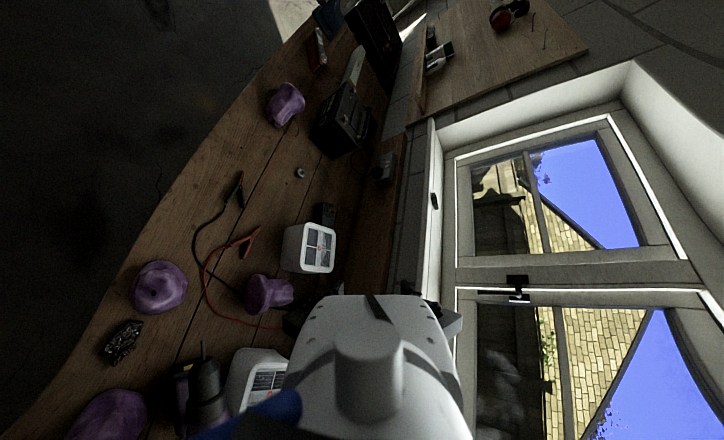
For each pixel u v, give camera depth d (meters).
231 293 0.443
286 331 0.155
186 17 1.011
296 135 0.644
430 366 0.072
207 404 0.224
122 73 0.780
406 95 1.189
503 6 0.817
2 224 0.526
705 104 0.329
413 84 1.152
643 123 0.466
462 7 1.257
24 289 0.541
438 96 0.937
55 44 0.625
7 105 0.550
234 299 0.447
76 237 0.644
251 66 1.366
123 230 0.775
